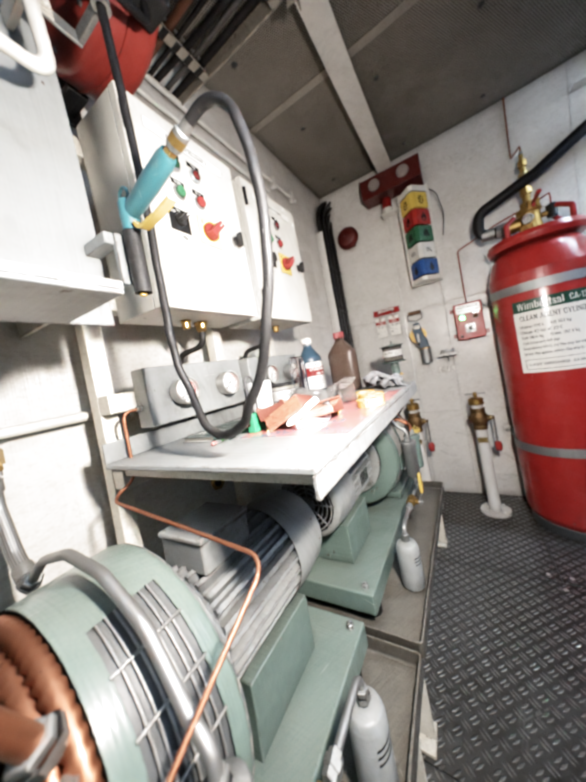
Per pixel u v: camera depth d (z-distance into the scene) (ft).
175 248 1.985
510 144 5.335
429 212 5.727
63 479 2.063
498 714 2.670
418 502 3.445
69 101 2.342
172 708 1.015
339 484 2.886
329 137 5.339
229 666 1.177
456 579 4.100
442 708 2.759
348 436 1.428
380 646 2.431
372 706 1.707
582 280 4.073
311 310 5.906
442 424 6.393
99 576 1.132
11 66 1.417
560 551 4.297
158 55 3.445
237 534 1.835
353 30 3.766
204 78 3.275
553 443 4.396
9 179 1.323
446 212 5.921
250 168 1.049
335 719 1.831
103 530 2.223
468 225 5.761
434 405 6.431
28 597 1.257
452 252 5.943
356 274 6.977
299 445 1.433
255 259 2.779
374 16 3.677
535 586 3.803
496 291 4.792
